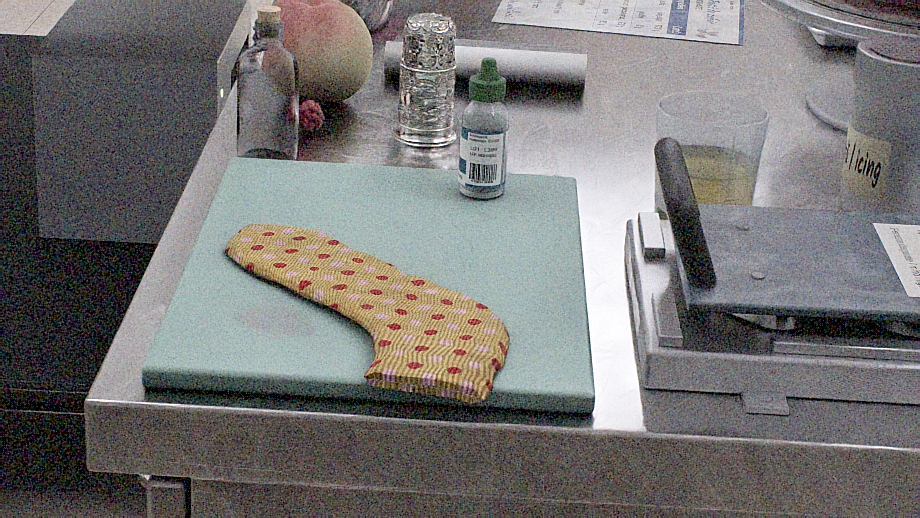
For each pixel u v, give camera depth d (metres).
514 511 0.880
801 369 0.892
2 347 2.373
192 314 0.925
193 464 0.871
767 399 0.885
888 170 1.109
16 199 2.854
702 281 0.915
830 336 0.902
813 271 0.943
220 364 0.874
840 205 1.147
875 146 1.108
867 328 0.928
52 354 2.363
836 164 1.224
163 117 2.639
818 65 1.439
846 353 0.894
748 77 1.399
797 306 0.902
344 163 1.175
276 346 0.896
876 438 0.865
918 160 1.105
